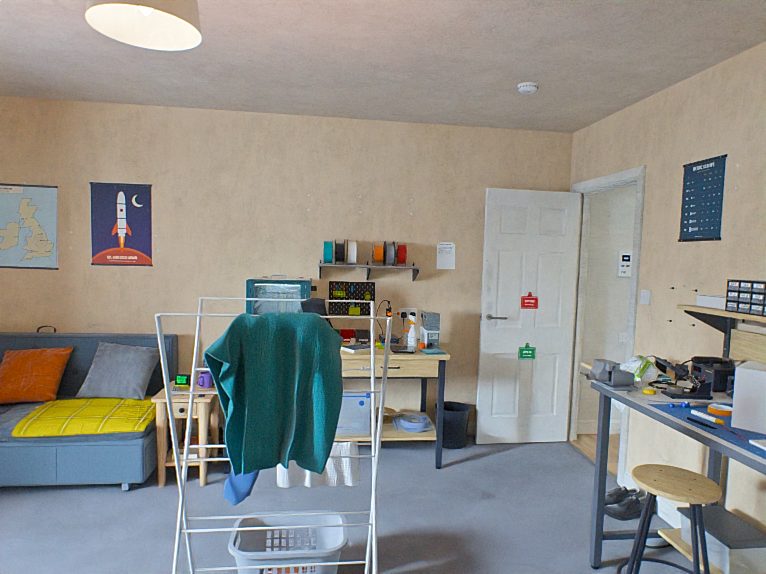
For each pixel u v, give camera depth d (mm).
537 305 3966
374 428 1740
